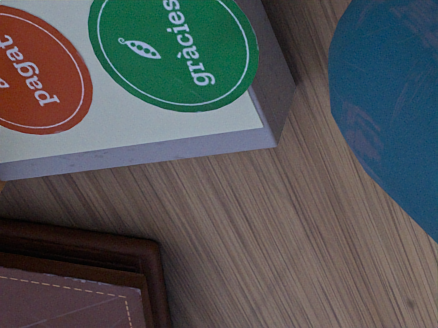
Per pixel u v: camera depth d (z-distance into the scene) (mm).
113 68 197
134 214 258
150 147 210
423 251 240
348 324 267
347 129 110
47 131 214
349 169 228
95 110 206
